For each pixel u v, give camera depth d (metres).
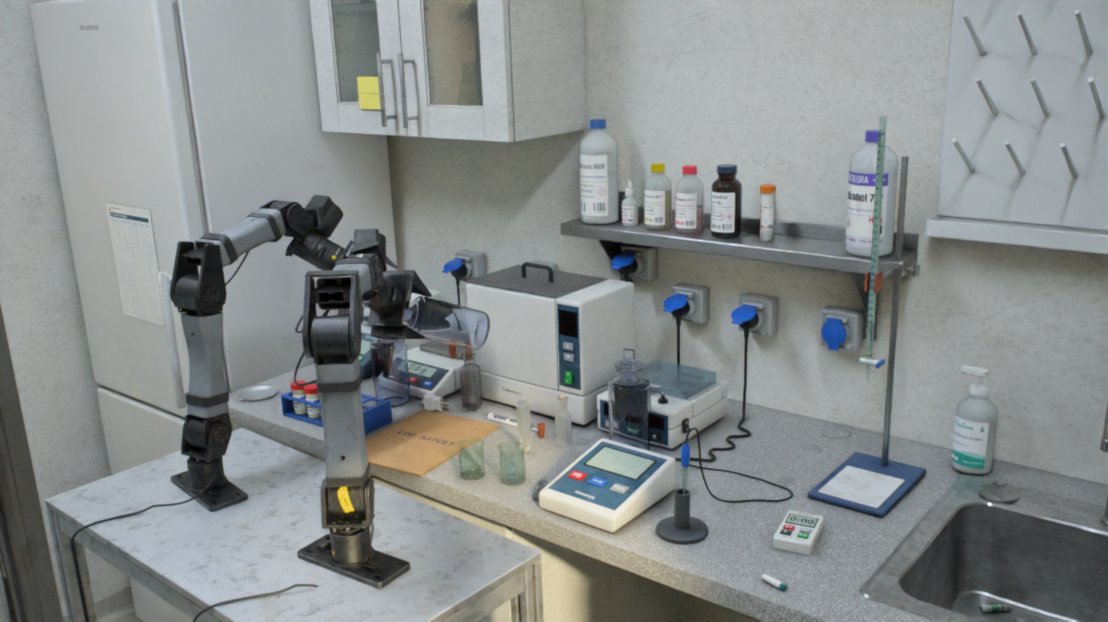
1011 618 1.715
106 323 2.692
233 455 2.038
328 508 1.588
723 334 2.264
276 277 2.542
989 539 1.767
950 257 1.899
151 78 2.256
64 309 2.856
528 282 2.236
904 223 1.939
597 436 2.108
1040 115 1.725
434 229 2.784
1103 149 1.676
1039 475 1.859
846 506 1.757
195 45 2.270
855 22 1.905
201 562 1.629
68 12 2.419
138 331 2.588
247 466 1.984
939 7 1.803
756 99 2.073
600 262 2.439
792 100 2.023
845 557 1.605
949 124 1.824
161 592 1.620
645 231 2.176
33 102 2.703
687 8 2.123
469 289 2.264
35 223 2.756
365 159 2.710
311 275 1.526
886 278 1.989
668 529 1.692
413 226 2.835
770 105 2.056
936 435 2.003
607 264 2.427
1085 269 1.755
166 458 2.036
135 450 2.767
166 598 1.612
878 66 1.898
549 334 2.141
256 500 1.838
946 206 1.863
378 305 1.840
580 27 2.283
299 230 1.965
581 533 1.712
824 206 2.035
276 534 1.711
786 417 2.170
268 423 2.260
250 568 1.605
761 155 2.097
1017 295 1.838
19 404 2.793
